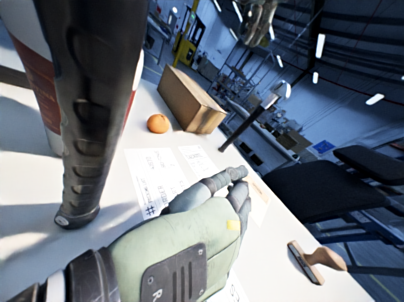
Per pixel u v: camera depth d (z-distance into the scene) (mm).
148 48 4157
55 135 160
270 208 402
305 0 10372
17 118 195
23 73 218
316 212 676
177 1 13982
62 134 75
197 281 83
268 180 973
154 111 410
